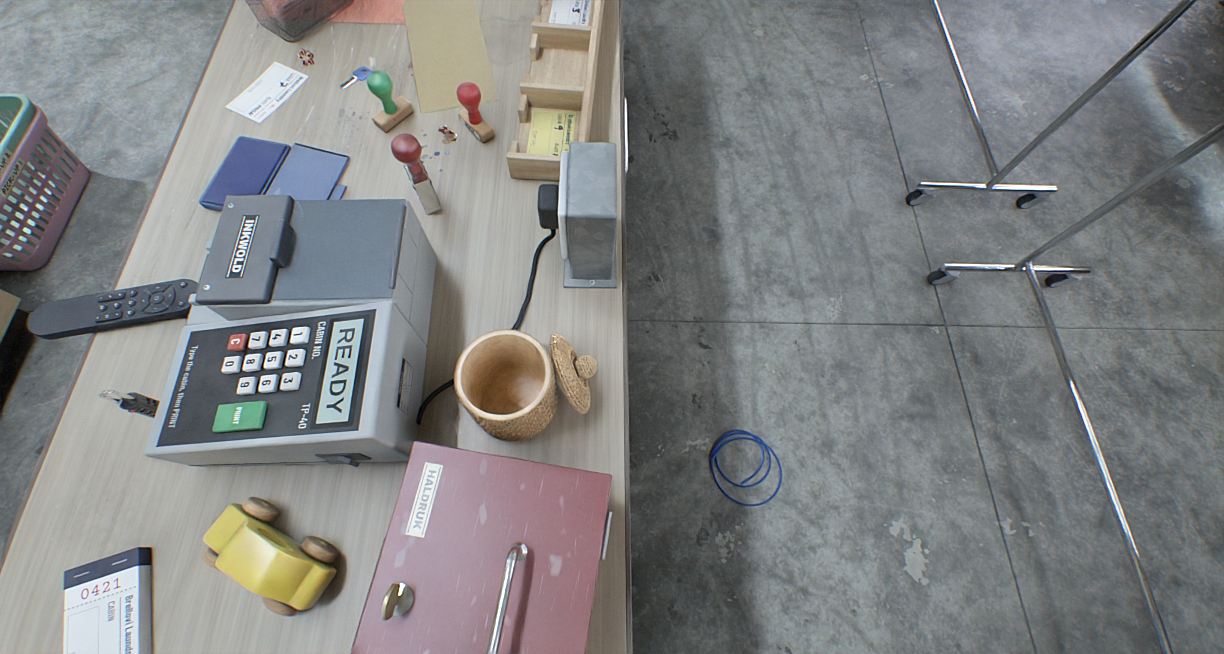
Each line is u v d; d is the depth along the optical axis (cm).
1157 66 216.6
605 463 53.7
